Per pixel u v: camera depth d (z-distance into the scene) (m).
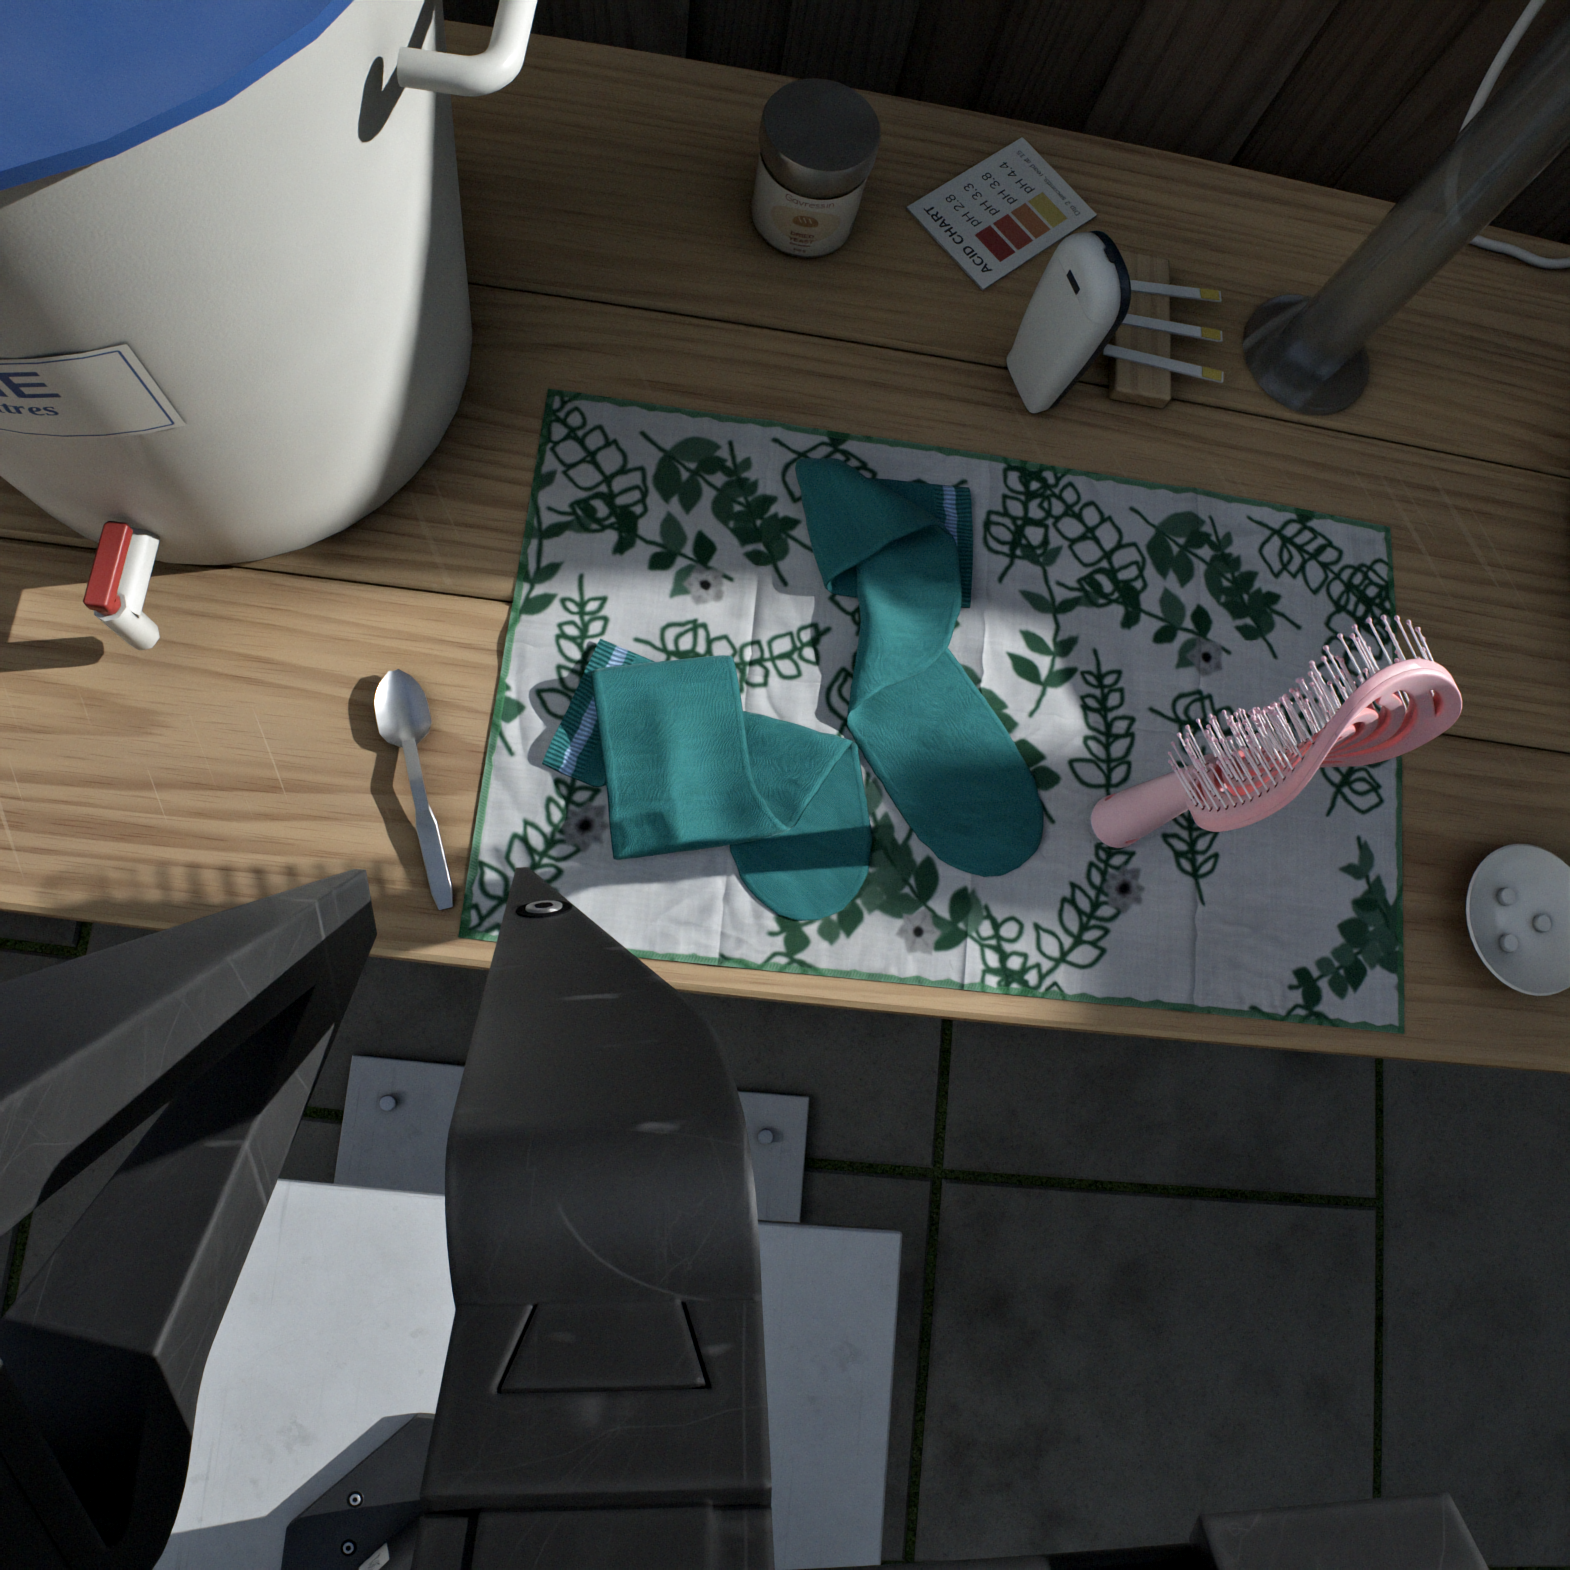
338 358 0.457
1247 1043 0.594
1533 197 0.815
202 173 0.329
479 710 0.578
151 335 0.379
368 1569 0.544
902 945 0.578
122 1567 0.091
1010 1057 1.436
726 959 0.565
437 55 0.355
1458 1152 1.486
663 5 0.733
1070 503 0.649
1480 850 0.636
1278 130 0.787
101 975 0.100
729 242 0.661
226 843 0.547
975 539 0.635
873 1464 0.621
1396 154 0.787
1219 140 0.796
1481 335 0.723
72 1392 0.095
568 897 0.562
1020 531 0.640
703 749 0.579
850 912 0.579
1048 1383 1.351
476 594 0.594
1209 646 0.639
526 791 0.571
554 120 0.665
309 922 0.126
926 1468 1.311
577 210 0.653
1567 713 0.665
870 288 0.666
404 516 0.596
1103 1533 1.318
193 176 0.327
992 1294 1.367
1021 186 0.696
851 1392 0.628
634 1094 0.078
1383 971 0.610
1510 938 0.617
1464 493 0.691
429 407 0.561
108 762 0.547
